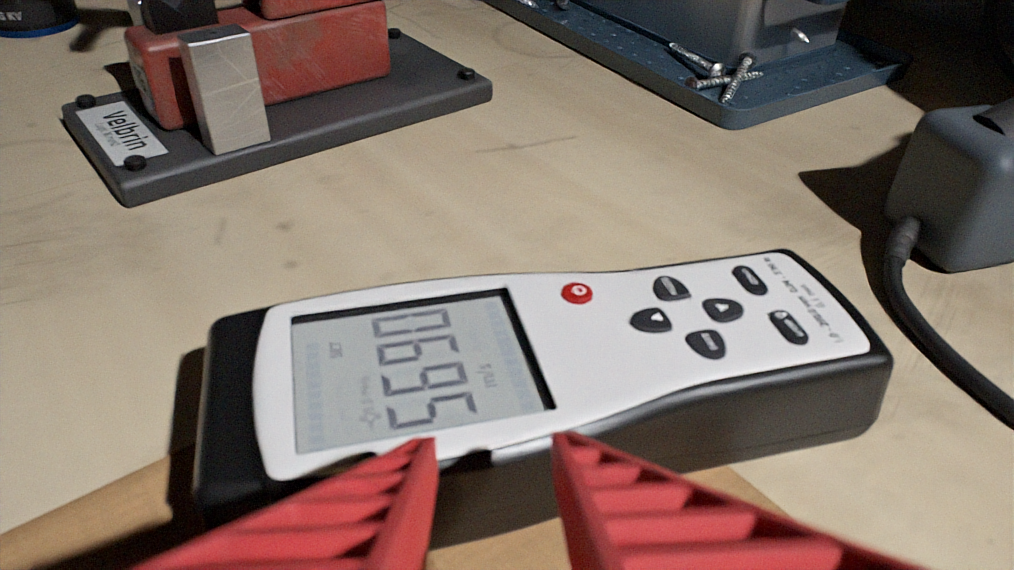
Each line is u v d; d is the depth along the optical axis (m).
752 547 0.071
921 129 0.268
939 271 0.273
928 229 0.270
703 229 0.290
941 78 0.423
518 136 0.348
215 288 0.251
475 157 0.331
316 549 0.080
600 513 0.083
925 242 0.273
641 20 0.445
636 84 0.402
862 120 0.375
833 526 0.185
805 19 0.406
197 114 0.296
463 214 0.293
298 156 0.322
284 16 0.318
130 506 0.177
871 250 0.283
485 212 0.295
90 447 0.197
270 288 0.252
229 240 0.274
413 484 0.097
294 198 0.298
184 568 0.071
